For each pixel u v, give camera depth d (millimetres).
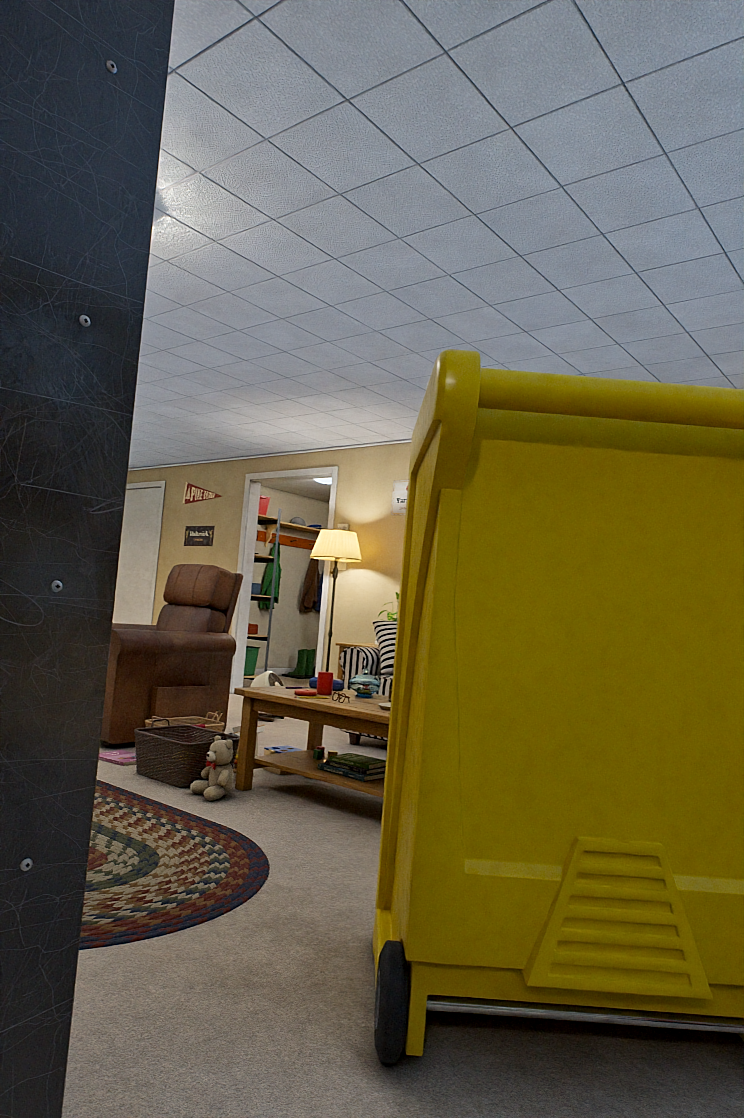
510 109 2012
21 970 428
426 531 1463
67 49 438
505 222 2578
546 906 1351
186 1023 1457
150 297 3465
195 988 1590
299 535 9163
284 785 3461
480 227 2624
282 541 8916
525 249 2751
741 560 1405
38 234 427
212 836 2612
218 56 1903
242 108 2095
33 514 428
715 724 1391
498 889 1351
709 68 1814
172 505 7655
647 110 1975
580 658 1392
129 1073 1291
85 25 447
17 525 421
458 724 1366
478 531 1400
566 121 2042
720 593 1402
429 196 2456
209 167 2396
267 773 3681
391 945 1415
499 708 1386
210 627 4641
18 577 422
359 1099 1270
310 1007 1551
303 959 1760
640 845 1361
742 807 1385
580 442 1410
